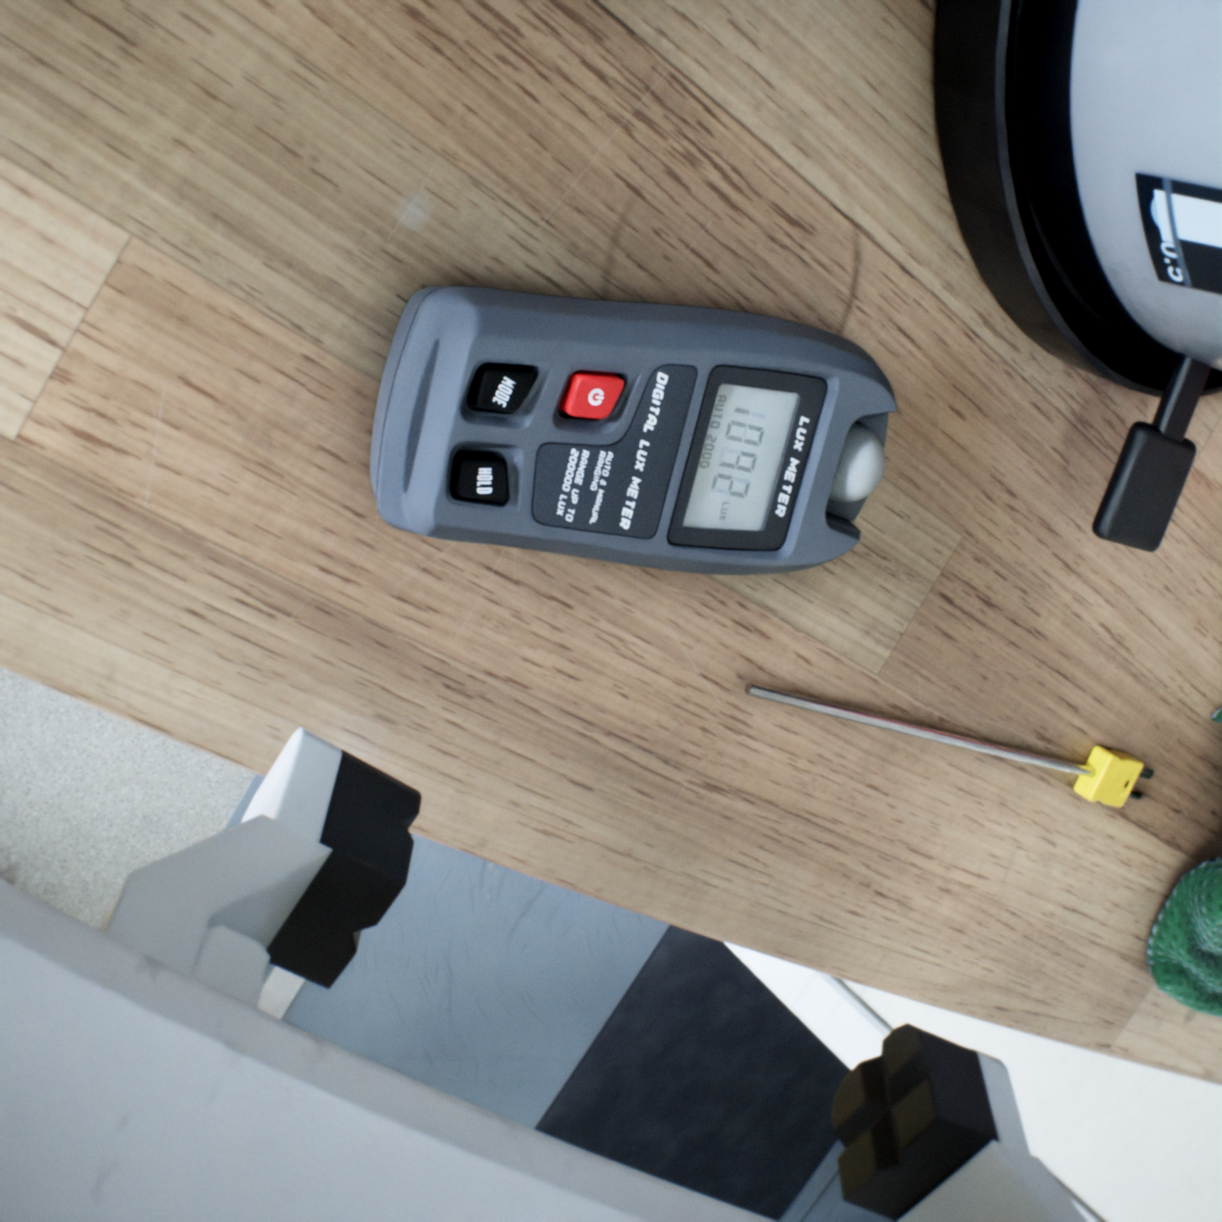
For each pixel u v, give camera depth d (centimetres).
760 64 30.1
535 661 32.2
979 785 41.9
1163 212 29.6
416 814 14.8
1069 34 30.0
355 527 28.9
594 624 32.7
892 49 31.7
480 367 26.5
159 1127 8.9
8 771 120.9
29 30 22.6
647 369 28.1
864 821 39.8
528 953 159.2
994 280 34.6
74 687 26.8
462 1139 10.4
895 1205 16.2
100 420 25.4
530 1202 10.2
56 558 25.8
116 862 129.2
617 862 35.5
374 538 29.2
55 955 9.5
